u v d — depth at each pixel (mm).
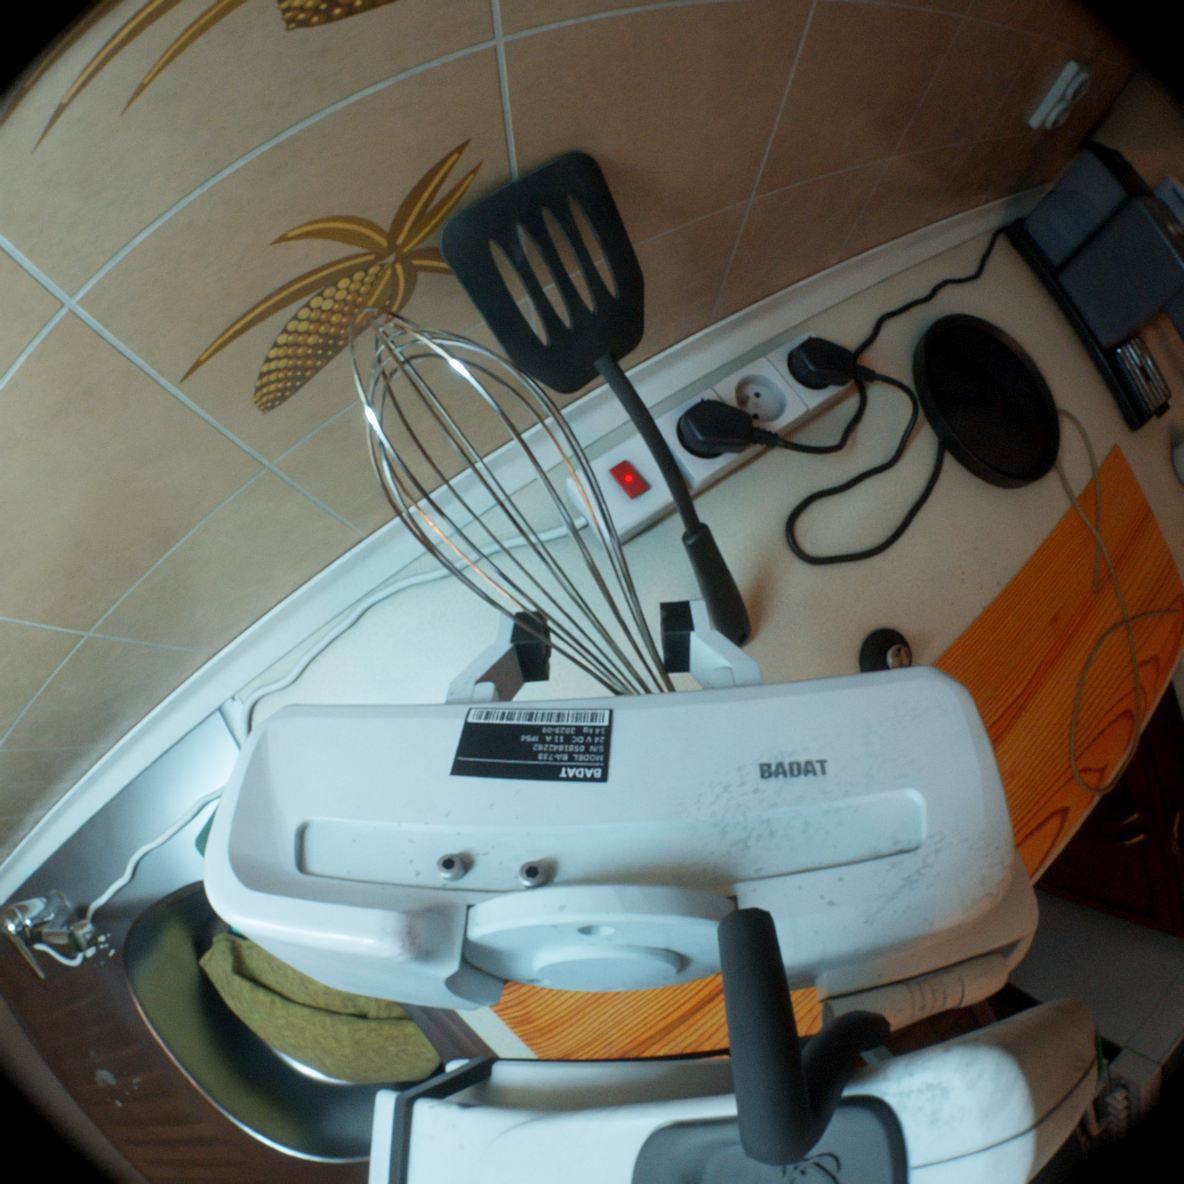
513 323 220
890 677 139
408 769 132
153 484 199
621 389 257
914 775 115
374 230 172
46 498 151
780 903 97
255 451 236
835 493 433
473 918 99
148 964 387
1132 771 584
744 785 121
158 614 281
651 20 133
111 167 79
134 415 162
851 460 443
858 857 104
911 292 478
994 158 368
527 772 129
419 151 150
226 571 302
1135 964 550
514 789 126
